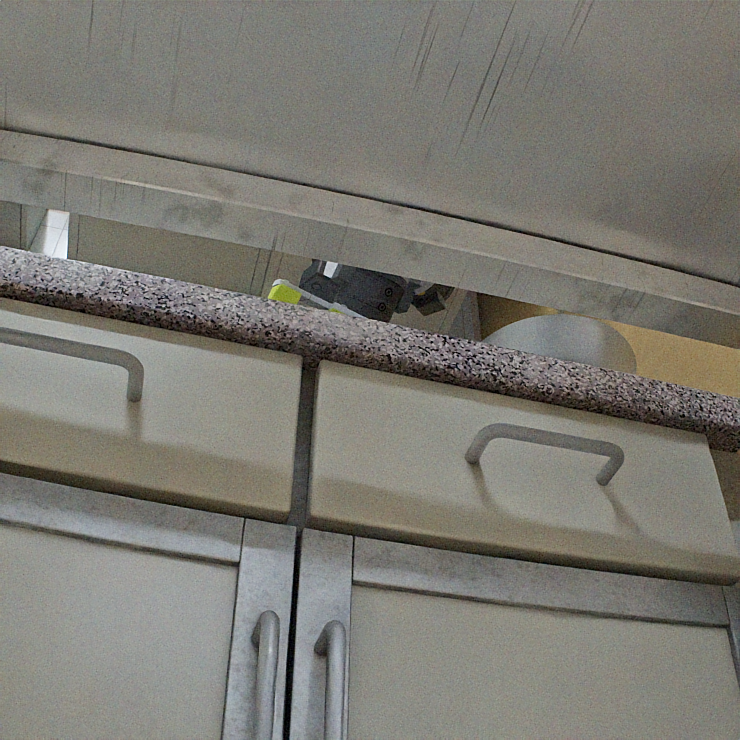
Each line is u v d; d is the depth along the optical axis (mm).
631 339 1076
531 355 716
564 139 596
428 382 676
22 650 460
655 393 727
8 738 425
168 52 549
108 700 456
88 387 586
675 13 523
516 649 548
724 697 560
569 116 582
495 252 627
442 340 699
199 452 576
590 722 525
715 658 581
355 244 618
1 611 472
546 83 564
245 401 615
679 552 629
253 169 617
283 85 568
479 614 558
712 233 651
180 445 576
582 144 598
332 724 436
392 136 597
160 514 537
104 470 547
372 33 541
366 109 581
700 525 653
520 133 593
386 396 654
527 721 515
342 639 471
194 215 599
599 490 649
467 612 557
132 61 553
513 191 629
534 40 542
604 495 647
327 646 470
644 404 714
